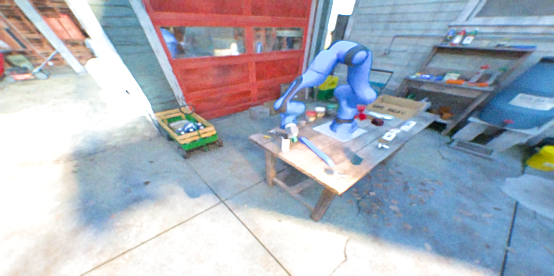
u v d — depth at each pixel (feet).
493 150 7.322
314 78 2.736
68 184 5.815
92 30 5.058
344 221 4.744
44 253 4.042
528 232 4.510
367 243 4.262
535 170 6.491
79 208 5.048
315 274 3.721
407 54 9.206
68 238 4.331
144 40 5.915
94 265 3.843
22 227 4.563
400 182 5.956
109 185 5.786
